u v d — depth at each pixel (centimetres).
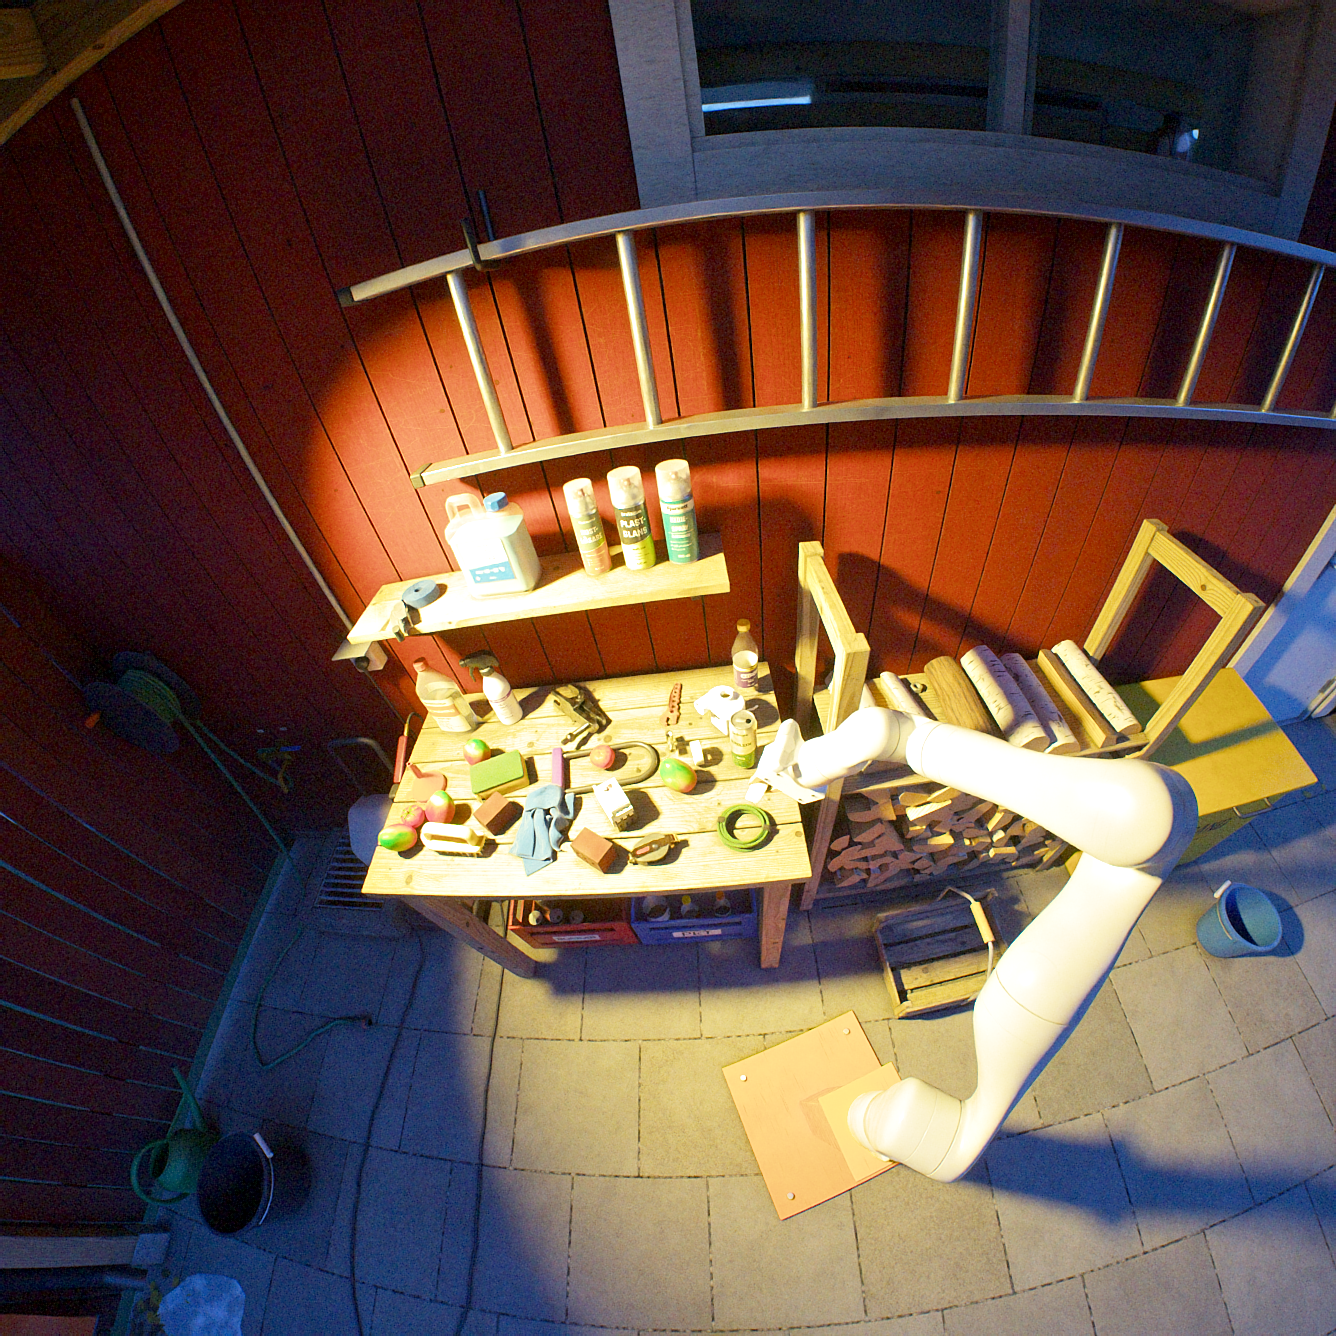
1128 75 131.1
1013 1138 102.3
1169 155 150.4
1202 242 58.8
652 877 93.7
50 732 109.0
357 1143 119.4
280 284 66.8
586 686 135.1
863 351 80.6
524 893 94.1
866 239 67.3
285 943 172.6
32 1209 62.8
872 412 79.3
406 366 80.0
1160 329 71.3
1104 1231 78.8
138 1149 99.6
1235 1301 54.9
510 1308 87.1
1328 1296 44.9
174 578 108.0
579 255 69.5
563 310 75.6
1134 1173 86.3
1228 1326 51.5
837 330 78.2
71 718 116.5
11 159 39.7
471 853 102.0
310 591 114.1
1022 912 148.5
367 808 143.6
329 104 49.1
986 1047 37.5
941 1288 80.1
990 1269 80.5
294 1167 106.7
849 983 144.3
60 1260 59.3
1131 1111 97.7
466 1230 102.1
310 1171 111.9
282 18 39.1
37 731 104.9
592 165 60.0
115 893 121.6
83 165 45.0
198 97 43.7
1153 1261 69.5
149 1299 74.8
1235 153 51.4
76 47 30.8
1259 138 45.9
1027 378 81.6
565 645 129.5
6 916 86.1
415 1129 123.2
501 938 141.5
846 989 143.1
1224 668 131.6
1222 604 79.6
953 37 131.0
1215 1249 65.6
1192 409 72.9
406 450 91.4
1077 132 217.1
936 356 80.3
